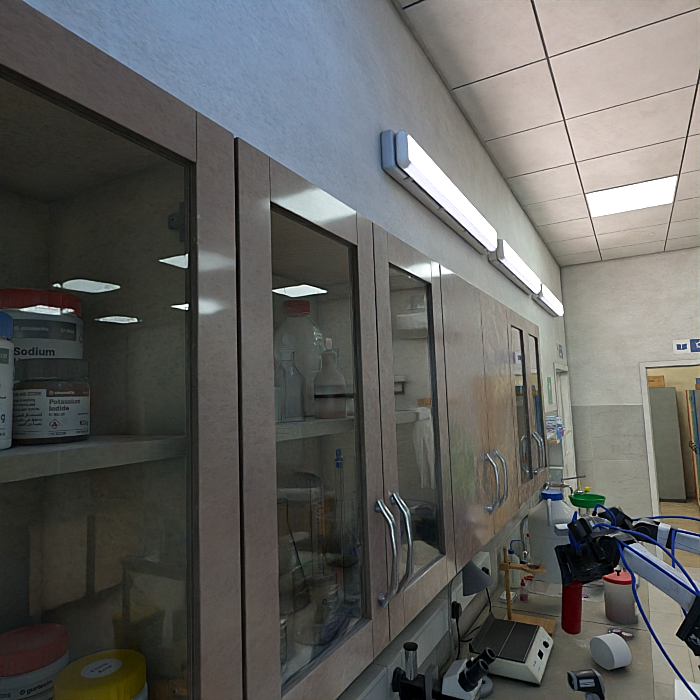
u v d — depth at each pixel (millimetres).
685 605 1184
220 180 529
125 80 435
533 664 1726
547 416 4105
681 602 1195
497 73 2355
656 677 3321
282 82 1223
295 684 575
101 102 413
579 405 5861
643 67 2351
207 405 488
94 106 407
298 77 1288
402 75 1941
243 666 508
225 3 1061
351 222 778
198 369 482
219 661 475
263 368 566
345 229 759
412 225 1908
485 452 1340
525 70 2341
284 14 1255
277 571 559
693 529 6724
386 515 760
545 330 4659
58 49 384
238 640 499
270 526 555
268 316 581
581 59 2278
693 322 5389
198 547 467
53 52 380
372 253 834
